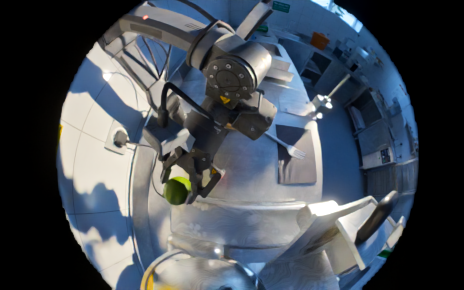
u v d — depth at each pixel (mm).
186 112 395
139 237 205
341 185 1193
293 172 341
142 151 281
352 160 1300
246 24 190
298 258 148
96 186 103
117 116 168
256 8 114
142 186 279
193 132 138
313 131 386
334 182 1207
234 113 155
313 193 325
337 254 104
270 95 423
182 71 408
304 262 141
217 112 144
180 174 335
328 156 1305
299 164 348
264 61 78
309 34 792
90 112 69
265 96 420
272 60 342
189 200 186
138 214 236
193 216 222
